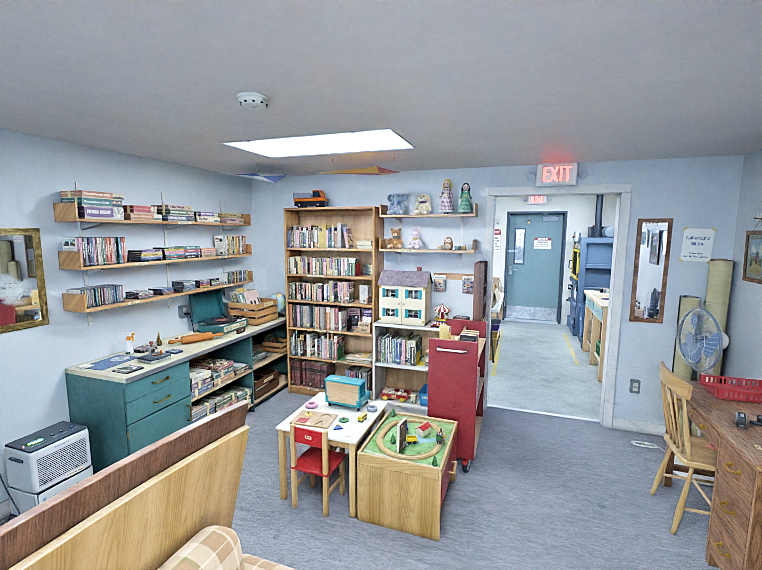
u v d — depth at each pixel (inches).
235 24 45.20
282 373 182.53
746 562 69.62
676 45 49.84
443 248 152.46
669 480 107.82
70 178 106.51
